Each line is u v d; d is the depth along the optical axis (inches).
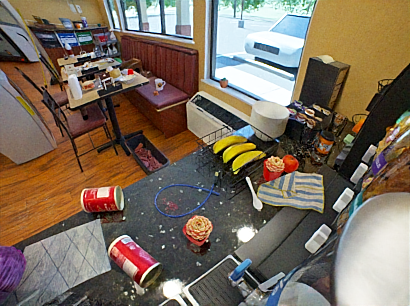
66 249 16.72
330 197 22.23
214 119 70.96
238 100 67.20
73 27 144.80
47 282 14.67
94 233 18.42
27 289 14.46
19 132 66.57
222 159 27.90
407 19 27.11
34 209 56.21
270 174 23.63
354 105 36.57
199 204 22.26
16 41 194.74
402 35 27.72
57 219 54.07
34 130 69.70
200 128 79.33
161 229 19.67
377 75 31.09
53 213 55.52
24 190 61.99
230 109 69.47
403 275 2.17
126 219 20.23
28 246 16.83
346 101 37.71
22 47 198.37
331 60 34.55
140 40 100.14
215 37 65.42
